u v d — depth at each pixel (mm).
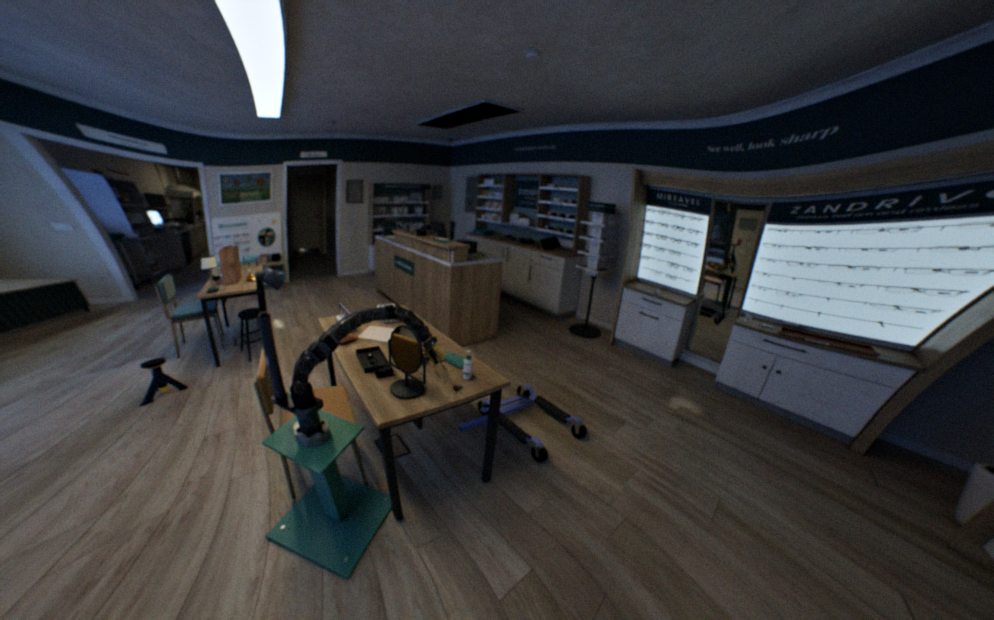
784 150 2230
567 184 4335
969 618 1341
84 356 2577
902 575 1392
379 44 1786
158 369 2014
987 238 1825
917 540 1544
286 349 3047
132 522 1310
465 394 1376
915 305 1937
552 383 2835
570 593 1083
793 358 2080
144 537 1255
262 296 1004
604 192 3885
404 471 1752
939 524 1649
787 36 1556
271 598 1047
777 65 1765
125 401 2006
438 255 3286
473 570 1153
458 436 2118
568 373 3010
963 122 1877
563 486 1670
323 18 1481
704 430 2047
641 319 3294
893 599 1308
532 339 3738
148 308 3692
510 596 1065
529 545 1278
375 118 4140
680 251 3100
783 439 1972
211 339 2414
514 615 1016
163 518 1305
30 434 1823
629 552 1231
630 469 1755
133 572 1169
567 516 1445
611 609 1055
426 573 1129
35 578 1224
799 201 2162
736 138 2447
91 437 1746
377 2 1349
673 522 1366
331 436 1215
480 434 2151
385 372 1456
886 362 1823
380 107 3545
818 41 1638
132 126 3574
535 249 4443
